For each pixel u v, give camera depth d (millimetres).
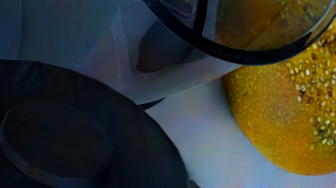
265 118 341
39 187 53
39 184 53
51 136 57
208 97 354
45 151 55
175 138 344
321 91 338
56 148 56
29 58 81
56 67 63
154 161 58
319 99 338
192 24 347
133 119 61
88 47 90
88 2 86
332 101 340
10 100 58
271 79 338
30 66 62
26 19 79
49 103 58
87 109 60
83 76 63
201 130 350
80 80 63
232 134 357
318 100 338
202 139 350
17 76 61
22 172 54
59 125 57
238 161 356
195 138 348
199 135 349
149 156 59
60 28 83
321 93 338
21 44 80
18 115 57
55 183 53
